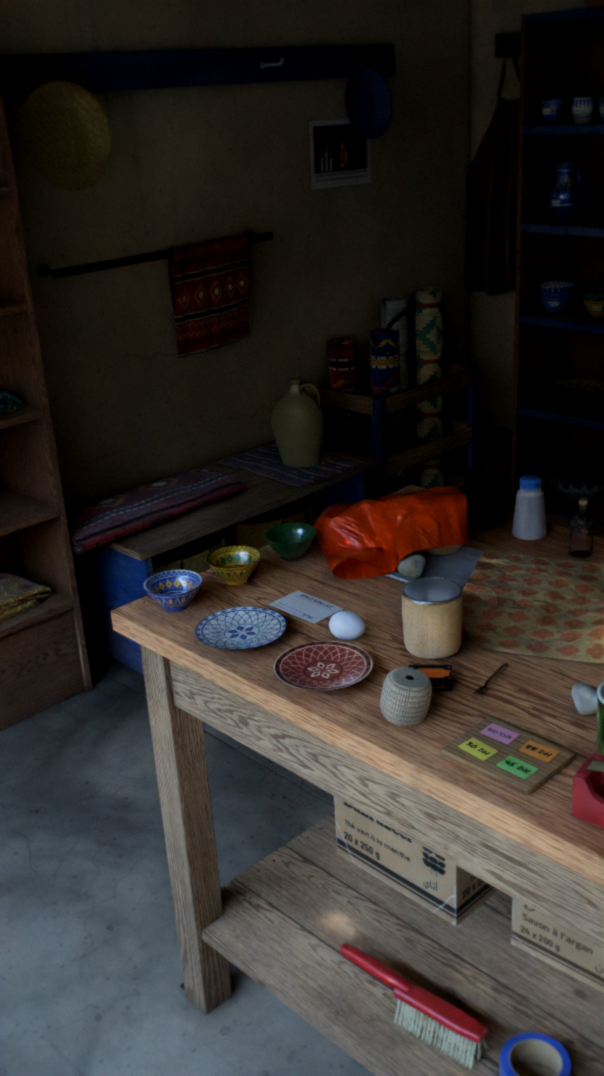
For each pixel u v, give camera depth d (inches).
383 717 55.62
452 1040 66.03
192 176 131.44
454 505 71.75
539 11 150.98
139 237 128.28
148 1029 79.17
